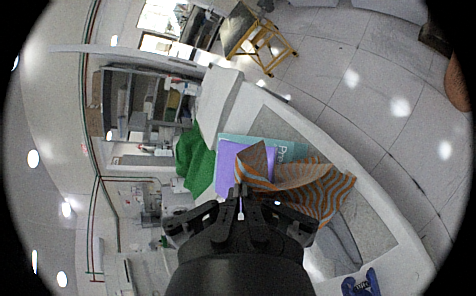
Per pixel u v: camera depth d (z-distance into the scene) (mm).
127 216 3215
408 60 360
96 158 1789
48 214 910
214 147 615
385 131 590
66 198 1710
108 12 1364
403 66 408
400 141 498
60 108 964
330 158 239
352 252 161
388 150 570
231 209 108
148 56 754
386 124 582
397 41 384
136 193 2588
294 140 309
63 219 1406
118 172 2224
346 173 206
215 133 567
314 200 229
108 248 2173
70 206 1879
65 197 1680
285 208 111
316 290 191
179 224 93
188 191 2986
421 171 356
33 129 674
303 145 269
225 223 90
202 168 709
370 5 404
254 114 433
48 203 1002
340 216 200
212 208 120
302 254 64
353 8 582
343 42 766
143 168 2547
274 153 260
